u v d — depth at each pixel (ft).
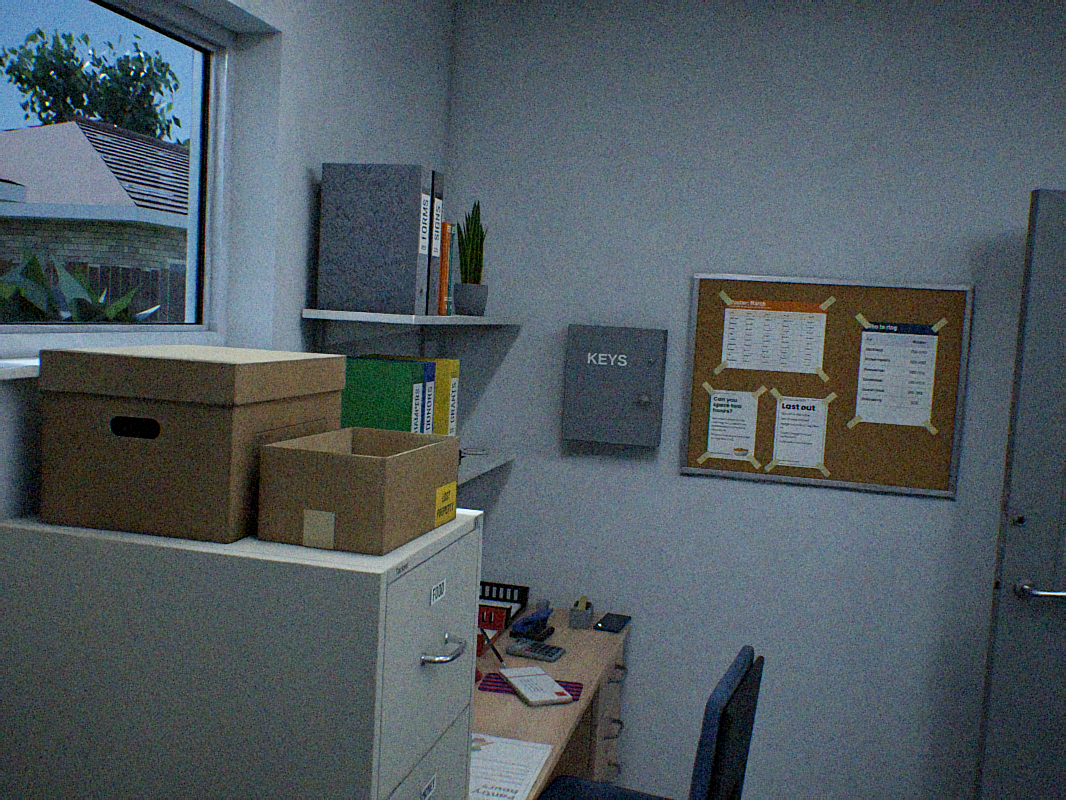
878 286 9.946
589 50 10.544
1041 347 8.768
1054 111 9.523
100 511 4.979
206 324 7.501
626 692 10.905
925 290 9.858
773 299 10.212
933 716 10.151
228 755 4.732
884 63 9.857
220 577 4.680
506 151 10.830
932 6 9.719
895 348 9.954
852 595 10.264
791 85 10.080
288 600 4.602
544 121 10.709
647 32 10.388
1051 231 8.686
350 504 4.794
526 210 10.820
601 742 9.736
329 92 8.175
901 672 10.198
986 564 9.935
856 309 10.025
